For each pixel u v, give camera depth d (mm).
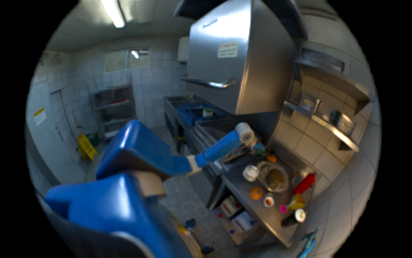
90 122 1611
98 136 1884
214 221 966
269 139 928
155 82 2150
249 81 367
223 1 427
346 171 194
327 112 393
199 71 610
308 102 413
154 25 1042
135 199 101
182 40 1583
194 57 629
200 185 987
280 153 838
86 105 1388
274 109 620
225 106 470
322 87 385
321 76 311
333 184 292
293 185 524
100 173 140
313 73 358
